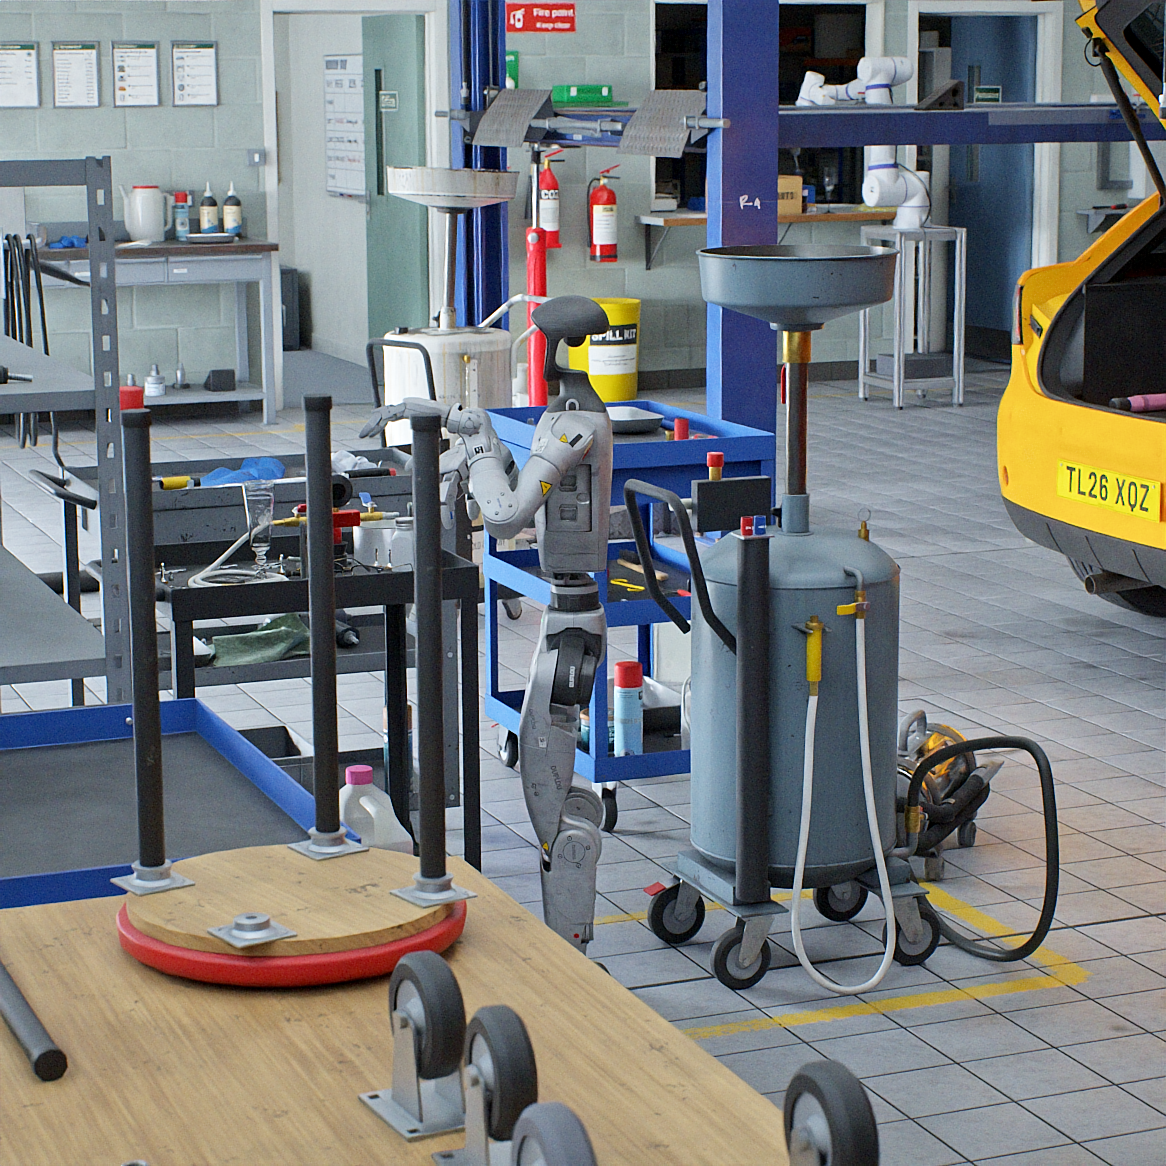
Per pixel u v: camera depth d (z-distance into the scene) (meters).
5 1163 2.046
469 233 12.457
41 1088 2.197
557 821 4.786
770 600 5.019
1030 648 8.147
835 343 15.234
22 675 3.791
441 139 14.163
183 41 13.579
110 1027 2.337
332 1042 2.297
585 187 14.520
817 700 5.046
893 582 5.117
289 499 5.679
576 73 14.393
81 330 13.645
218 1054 2.271
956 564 9.552
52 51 13.348
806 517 5.165
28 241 8.061
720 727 5.123
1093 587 7.860
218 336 13.910
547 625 4.814
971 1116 4.501
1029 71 15.576
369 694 7.602
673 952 5.351
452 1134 2.096
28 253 8.123
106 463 3.781
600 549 4.769
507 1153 2.048
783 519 5.173
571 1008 2.377
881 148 13.828
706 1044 4.844
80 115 13.462
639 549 5.204
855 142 10.167
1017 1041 4.847
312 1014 2.366
